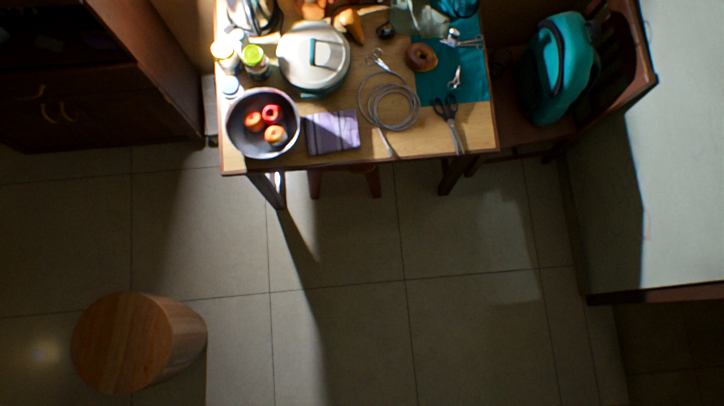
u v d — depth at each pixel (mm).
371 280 2393
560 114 1988
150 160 2501
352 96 1776
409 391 2297
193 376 2302
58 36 1746
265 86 1781
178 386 2293
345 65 1704
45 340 2327
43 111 1937
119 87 1865
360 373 2310
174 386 2293
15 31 1748
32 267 2393
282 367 2312
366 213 2457
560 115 1999
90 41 1688
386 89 1778
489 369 2319
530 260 2419
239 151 1644
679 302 2386
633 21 1712
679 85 1561
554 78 1808
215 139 2444
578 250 2347
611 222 2048
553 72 1810
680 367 2328
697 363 2332
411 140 1746
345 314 2361
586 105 2173
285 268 2401
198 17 2045
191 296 2372
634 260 1903
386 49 1813
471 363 2323
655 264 1770
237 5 1670
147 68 1808
